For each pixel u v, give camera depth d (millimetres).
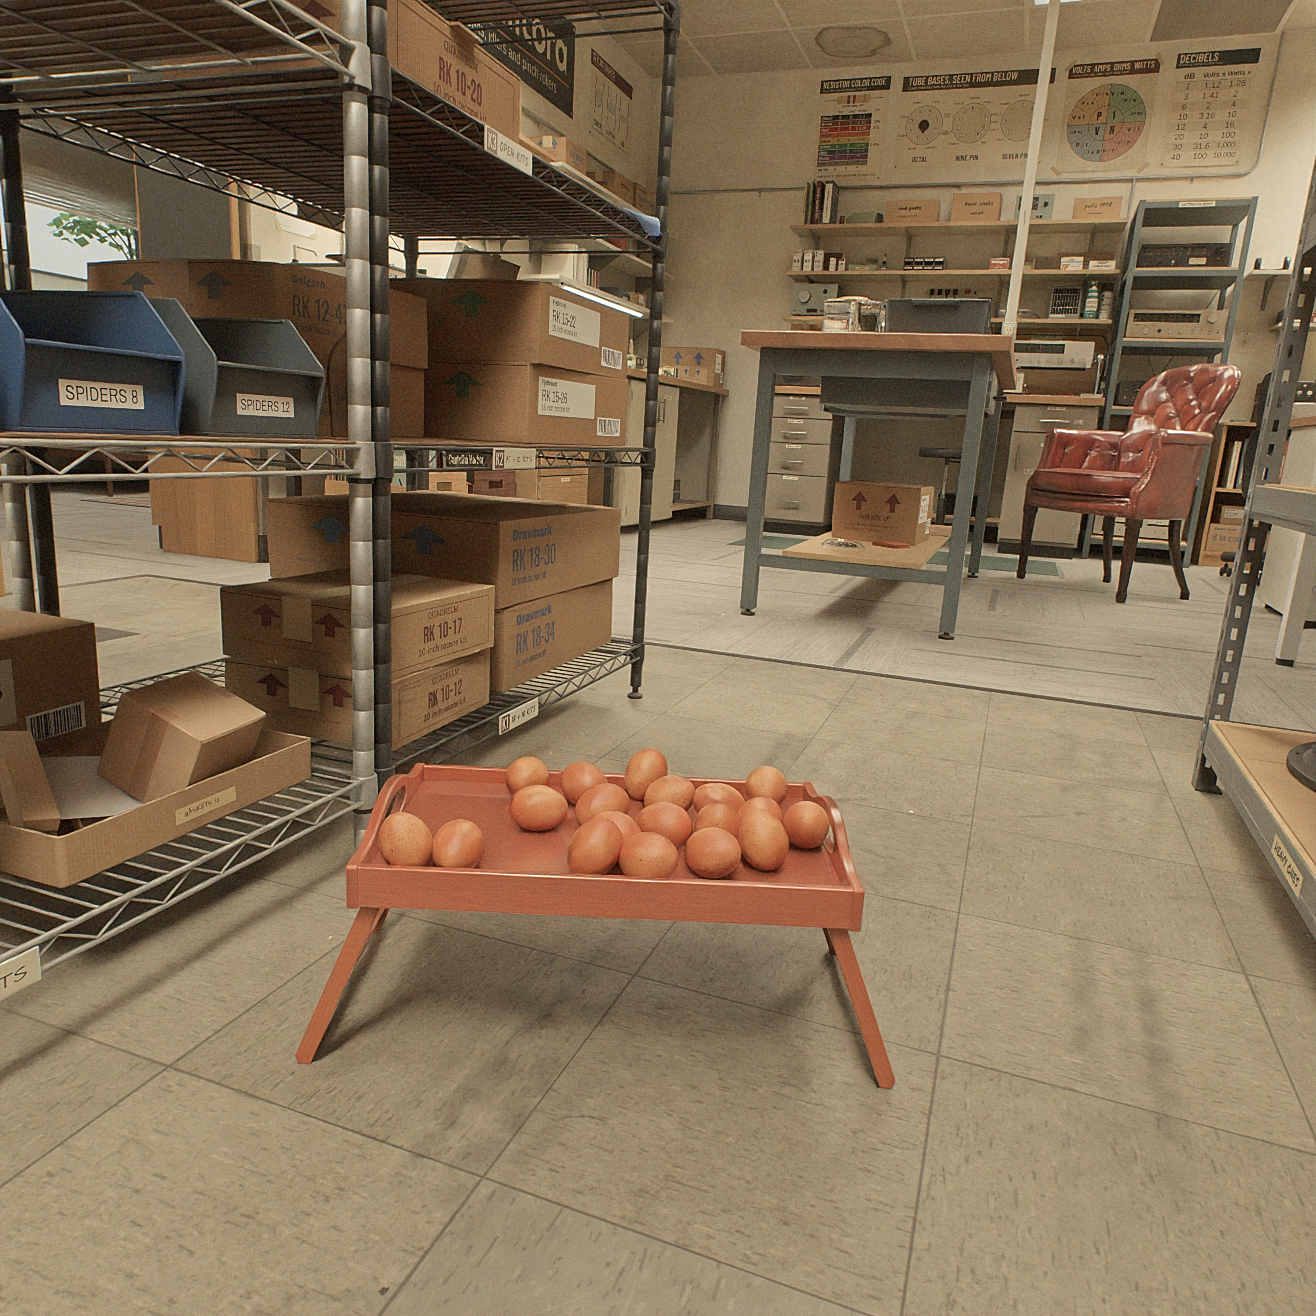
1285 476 3806
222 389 935
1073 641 2967
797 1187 731
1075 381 5691
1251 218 4859
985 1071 881
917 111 5735
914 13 5068
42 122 5844
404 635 1271
